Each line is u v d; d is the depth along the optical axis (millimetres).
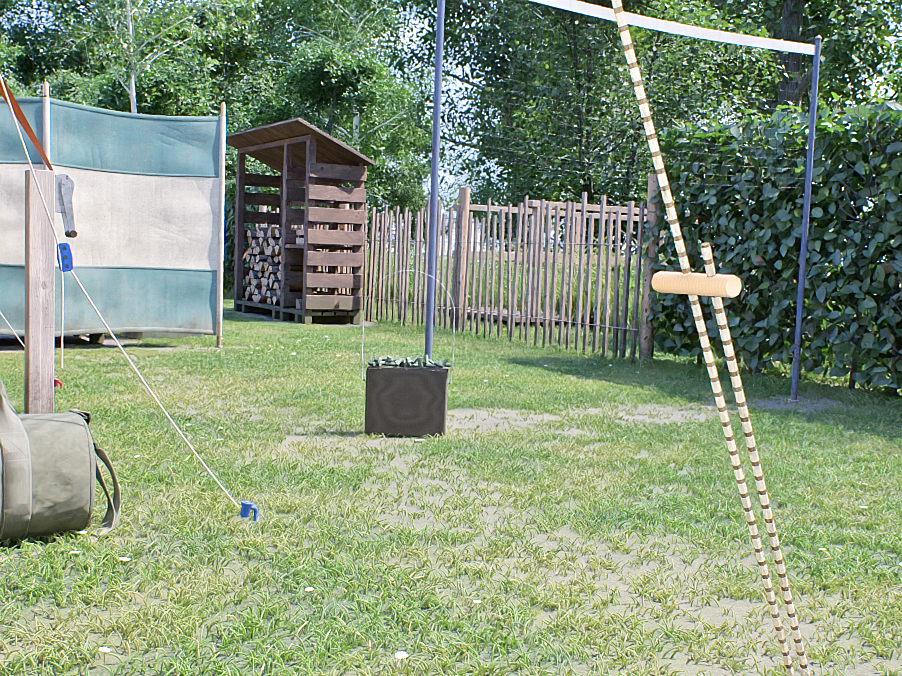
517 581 1801
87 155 5378
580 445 3171
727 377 5185
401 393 3206
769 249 4947
